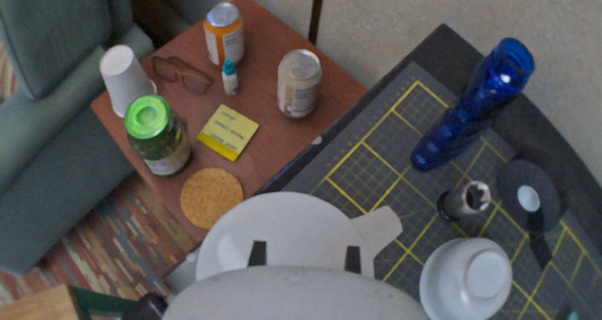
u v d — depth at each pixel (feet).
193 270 1.039
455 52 1.424
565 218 1.136
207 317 0.250
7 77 2.383
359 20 2.123
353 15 2.131
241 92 2.280
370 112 1.268
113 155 3.030
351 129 1.238
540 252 1.077
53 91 2.070
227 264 0.603
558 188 0.890
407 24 1.859
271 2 2.667
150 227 3.771
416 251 1.082
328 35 2.446
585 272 1.040
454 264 0.934
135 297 3.444
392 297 0.278
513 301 1.011
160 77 2.285
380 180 1.171
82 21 1.929
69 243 3.600
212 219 1.941
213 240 0.623
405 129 1.249
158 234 3.745
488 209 1.145
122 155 3.140
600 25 0.940
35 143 2.089
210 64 2.355
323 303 0.254
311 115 2.240
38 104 2.021
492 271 0.907
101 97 2.224
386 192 1.156
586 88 1.181
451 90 1.342
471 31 1.562
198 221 1.931
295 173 1.179
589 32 1.014
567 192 0.902
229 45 2.111
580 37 1.072
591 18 0.965
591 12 0.947
